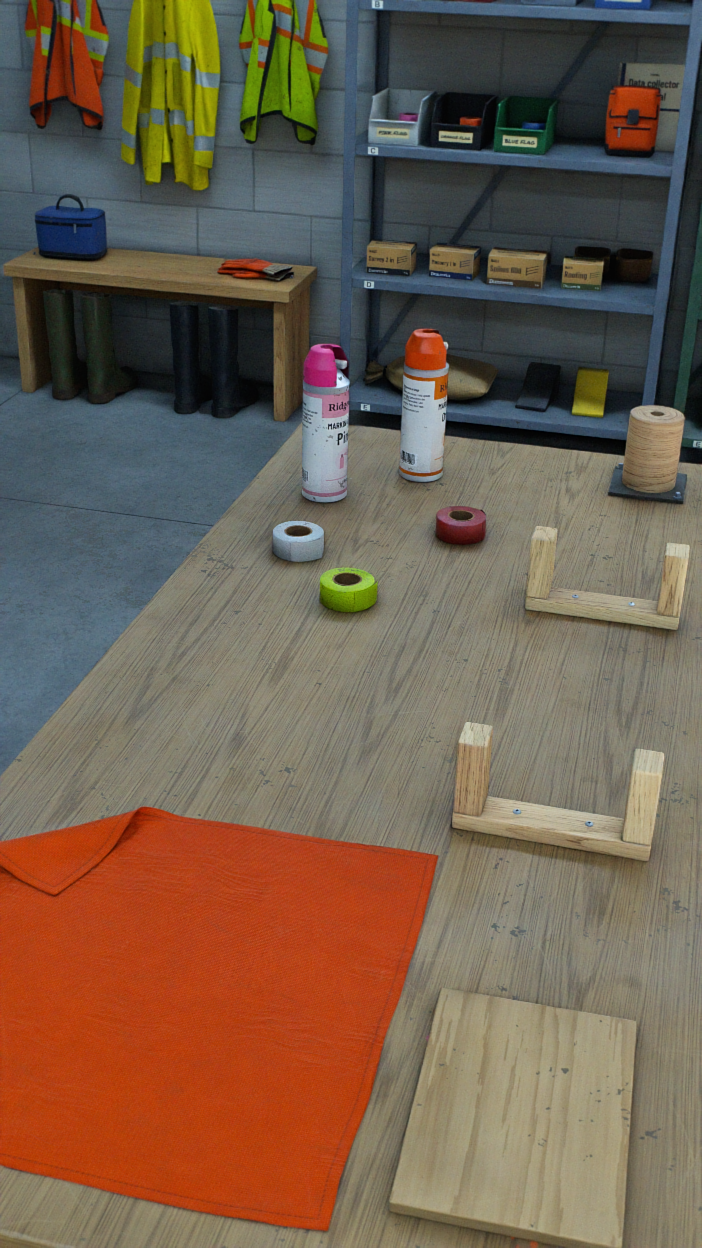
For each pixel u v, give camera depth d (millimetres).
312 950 1225
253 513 2038
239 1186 1006
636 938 1249
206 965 1206
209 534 1971
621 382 4767
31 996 1168
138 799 1416
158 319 5091
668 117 4208
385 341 4905
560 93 4393
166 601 1792
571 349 4759
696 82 4281
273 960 1213
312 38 4449
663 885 1315
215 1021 1148
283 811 1403
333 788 1440
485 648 1704
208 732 1527
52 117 4848
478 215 4634
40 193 4986
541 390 4627
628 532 2010
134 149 4742
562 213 4564
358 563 1901
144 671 1637
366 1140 1046
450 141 4199
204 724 1540
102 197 4934
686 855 1356
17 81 4822
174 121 4680
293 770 1467
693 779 1469
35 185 4977
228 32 4570
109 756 1482
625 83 4183
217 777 1452
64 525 4001
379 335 4908
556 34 4325
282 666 1655
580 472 2204
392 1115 1067
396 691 1611
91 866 1317
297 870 1321
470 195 4612
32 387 4963
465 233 4672
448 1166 1012
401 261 4445
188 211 4878
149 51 4617
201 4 4483
